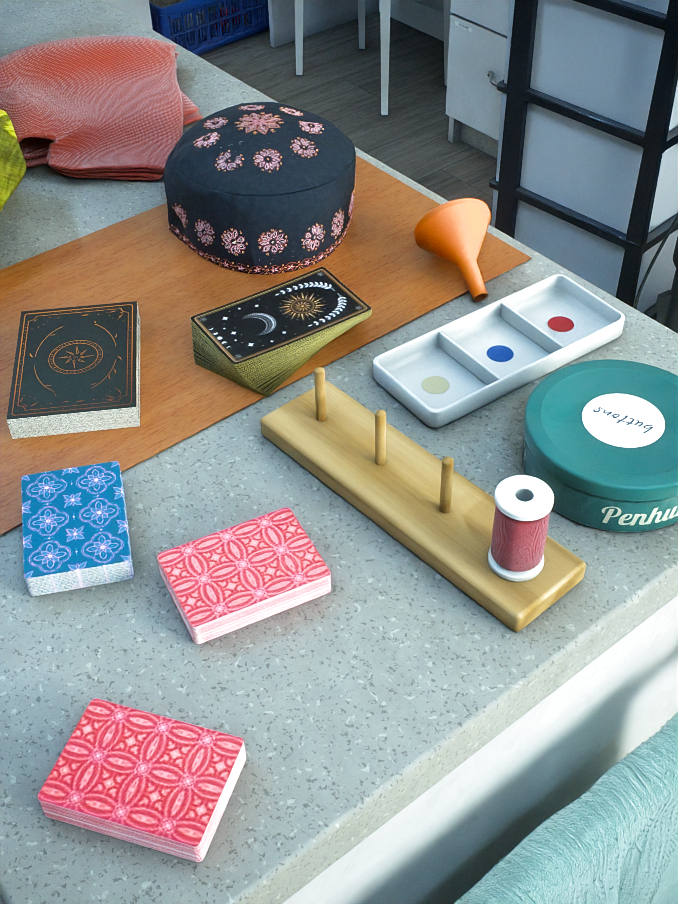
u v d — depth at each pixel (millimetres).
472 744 623
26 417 766
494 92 2719
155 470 755
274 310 843
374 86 3210
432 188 2789
